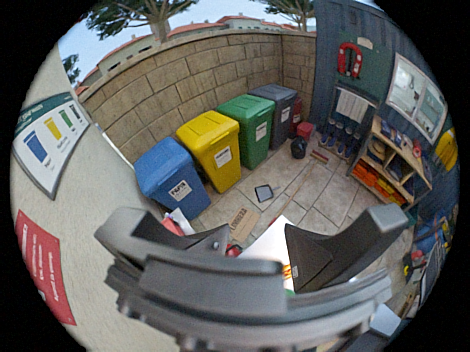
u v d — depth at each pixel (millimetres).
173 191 1105
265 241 542
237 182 1851
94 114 677
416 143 559
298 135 1778
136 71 740
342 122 1675
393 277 577
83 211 306
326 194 1516
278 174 1813
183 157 978
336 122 1749
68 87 292
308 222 1382
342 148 1710
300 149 1695
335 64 1102
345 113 1355
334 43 842
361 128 1427
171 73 970
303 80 1688
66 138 301
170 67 921
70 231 191
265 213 1545
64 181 245
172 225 676
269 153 2053
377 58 491
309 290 58
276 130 1708
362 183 1384
